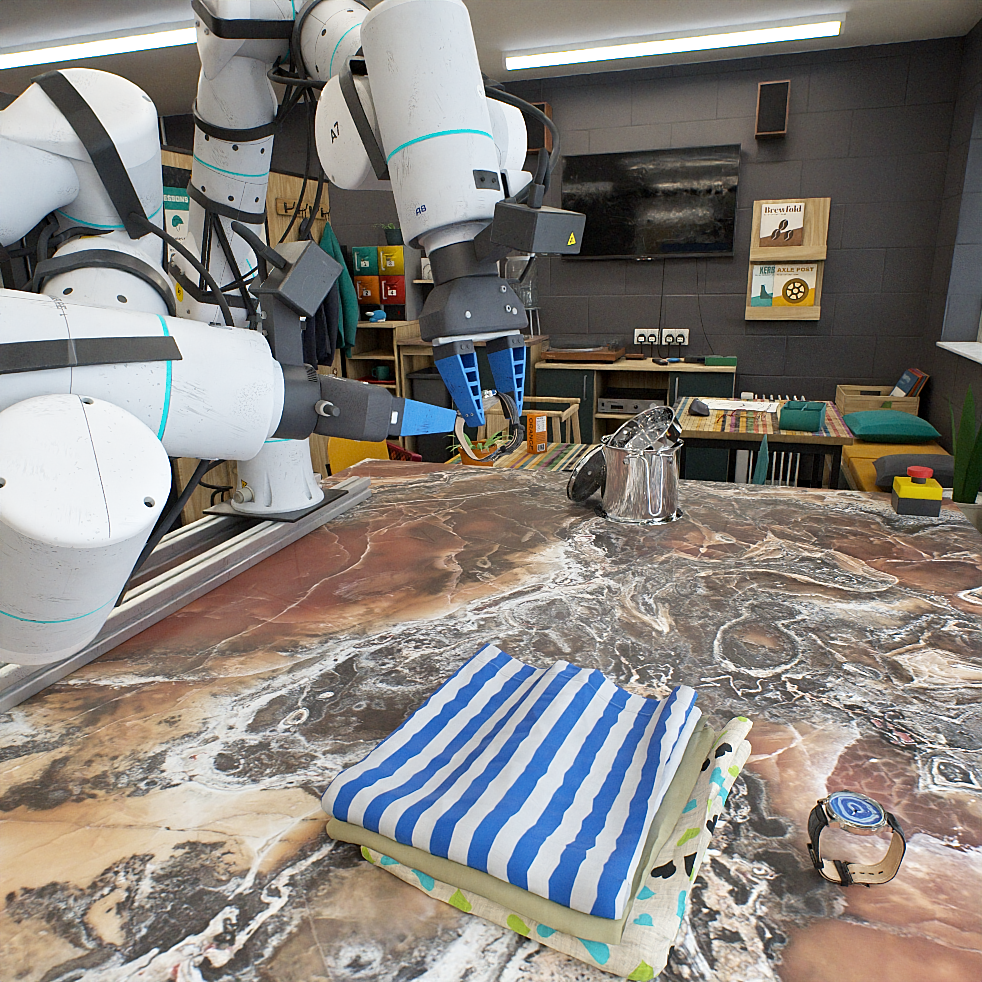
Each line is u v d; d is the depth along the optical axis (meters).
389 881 0.553
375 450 2.401
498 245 0.635
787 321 4.138
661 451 1.287
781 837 0.588
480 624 0.955
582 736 0.661
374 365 4.907
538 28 3.351
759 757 0.685
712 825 0.585
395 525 1.340
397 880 0.554
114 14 3.077
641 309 4.366
